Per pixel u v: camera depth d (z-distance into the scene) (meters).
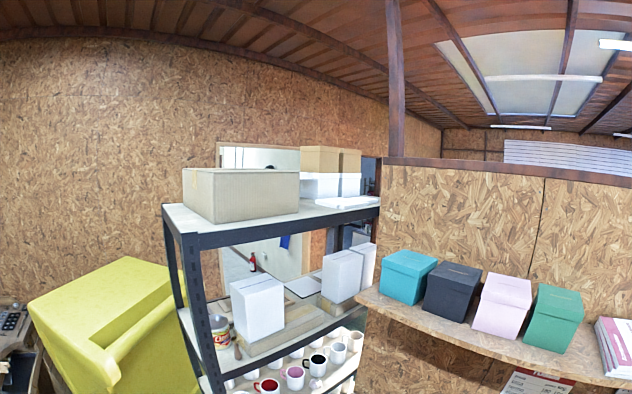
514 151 3.906
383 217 0.836
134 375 0.710
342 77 2.600
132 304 0.821
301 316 0.754
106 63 1.173
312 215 0.680
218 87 1.815
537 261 0.450
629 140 1.858
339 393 1.123
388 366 0.814
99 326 0.610
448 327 0.456
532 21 0.860
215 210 0.521
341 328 1.330
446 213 0.661
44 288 0.953
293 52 1.975
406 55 1.843
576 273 0.358
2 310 0.574
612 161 2.221
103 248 1.326
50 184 1.014
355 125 3.020
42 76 0.830
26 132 0.825
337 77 2.645
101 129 1.247
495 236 0.547
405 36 1.549
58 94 0.960
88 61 1.064
